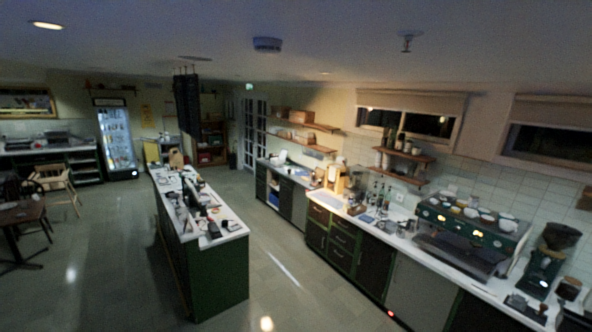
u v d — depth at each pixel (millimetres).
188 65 2052
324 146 3765
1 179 4401
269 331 2315
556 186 1787
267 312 2510
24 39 1104
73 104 5073
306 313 2525
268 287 2828
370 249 2570
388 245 2375
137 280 2820
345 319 2483
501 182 2048
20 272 2837
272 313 2502
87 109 5231
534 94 1800
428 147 2484
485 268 1895
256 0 448
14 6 579
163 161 6489
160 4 502
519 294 1672
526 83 1778
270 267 3147
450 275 1908
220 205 2805
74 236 3538
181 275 2616
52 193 4804
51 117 4934
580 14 425
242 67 1939
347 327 2399
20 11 622
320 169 3887
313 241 3400
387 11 466
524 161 1897
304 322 2425
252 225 4088
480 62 1009
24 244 3311
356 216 2746
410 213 2761
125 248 3347
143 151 6128
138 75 5537
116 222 3948
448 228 1994
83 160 5030
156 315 2409
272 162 4483
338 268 3050
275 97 4705
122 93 5511
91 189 5077
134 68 3009
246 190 5471
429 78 1956
